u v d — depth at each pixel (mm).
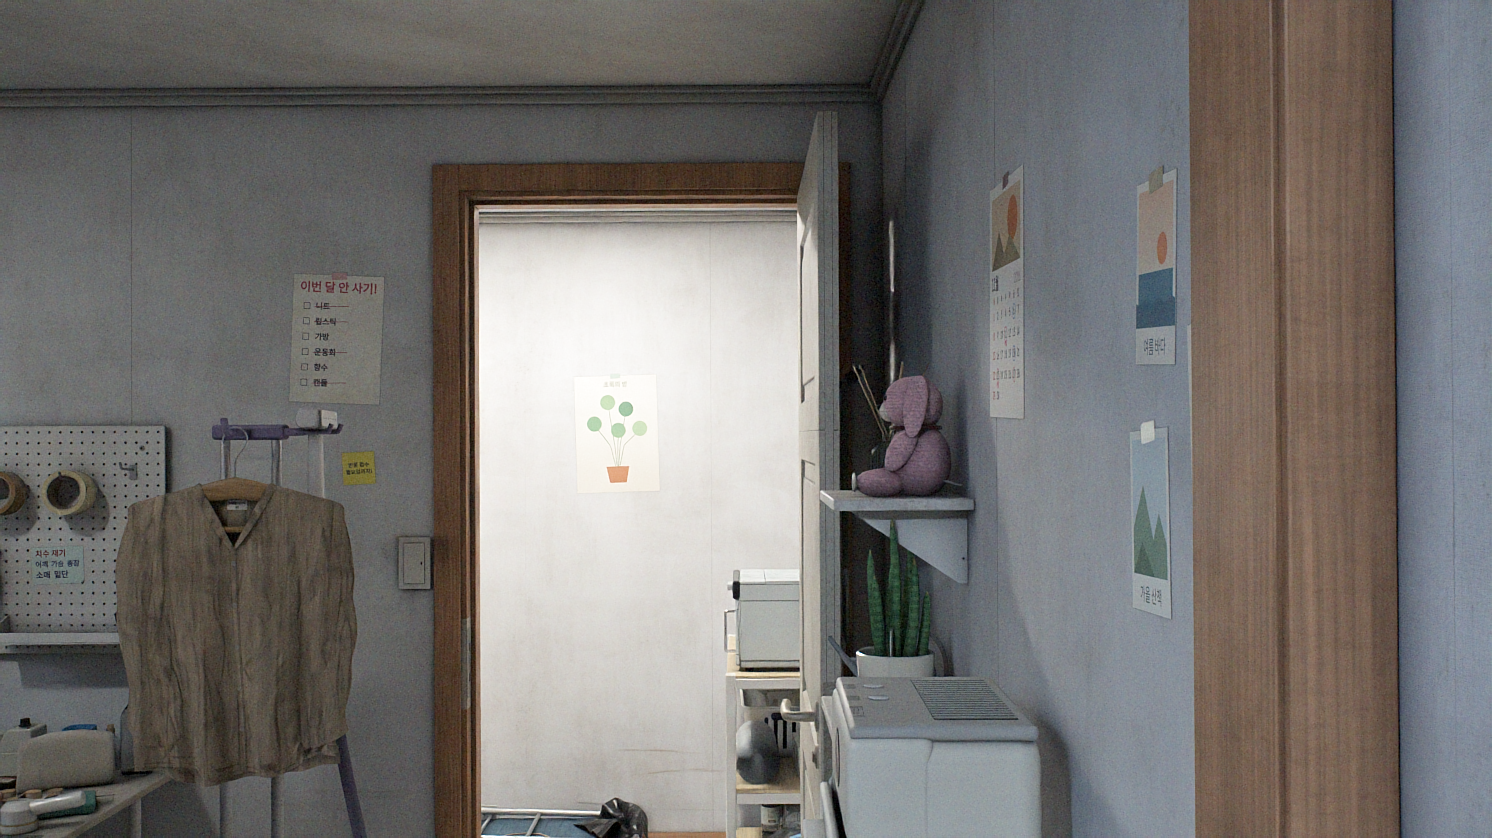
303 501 2686
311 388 3106
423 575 3093
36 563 3084
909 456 1949
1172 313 1021
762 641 4018
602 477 4822
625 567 4821
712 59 2871
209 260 3110
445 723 3089
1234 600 736
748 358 4826
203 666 2689
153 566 2708
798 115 3109
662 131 3110
